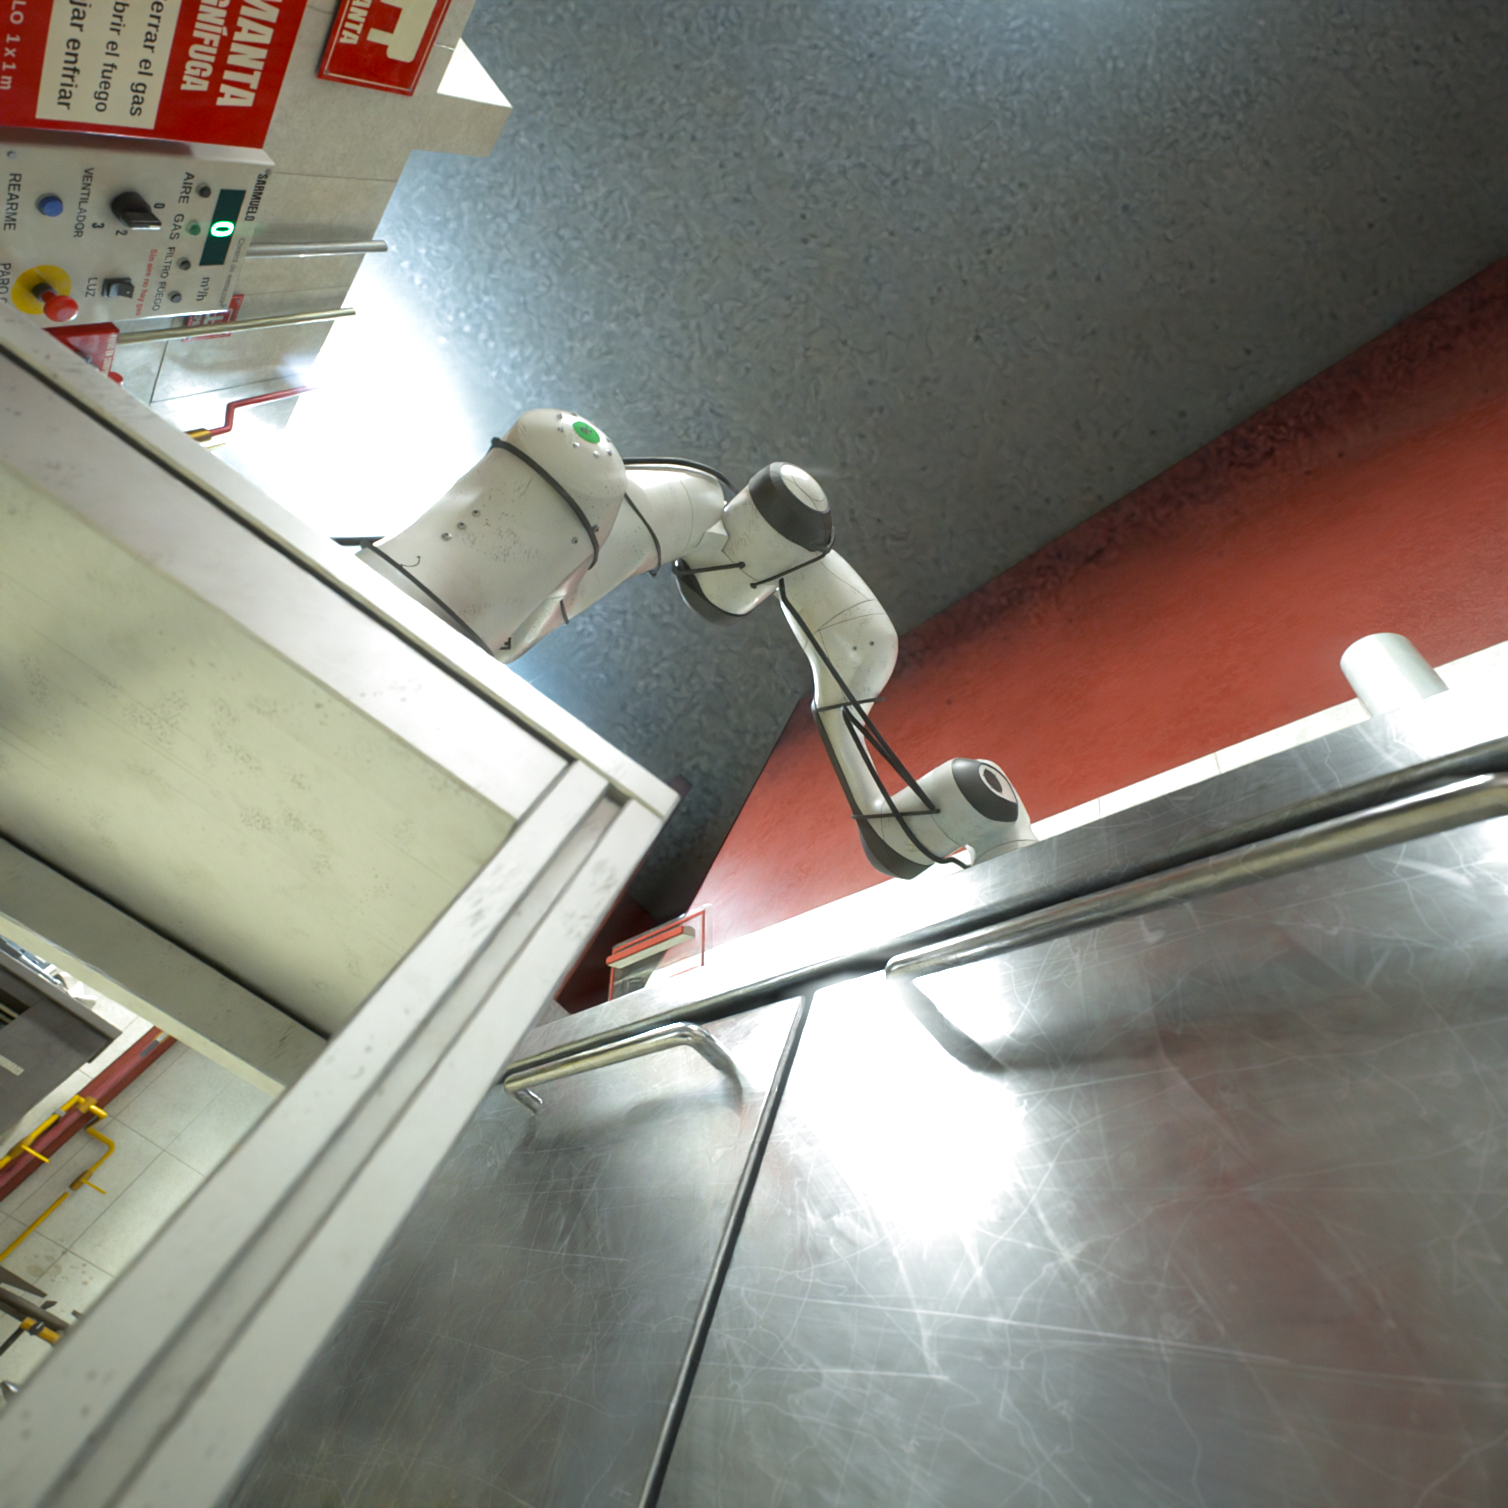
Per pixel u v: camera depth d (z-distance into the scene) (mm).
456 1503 404
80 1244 3057
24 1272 2932
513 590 549
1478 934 274
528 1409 418
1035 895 436
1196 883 323
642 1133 547
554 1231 530
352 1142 174
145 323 1269
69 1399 128
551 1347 442
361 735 242
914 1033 432
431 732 245
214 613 230
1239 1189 263
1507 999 254
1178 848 388
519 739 263
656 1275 426
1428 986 272
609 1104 614
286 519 262
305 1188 165
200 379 1477
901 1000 430
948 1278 309
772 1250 383
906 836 870
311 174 1273
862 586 903
